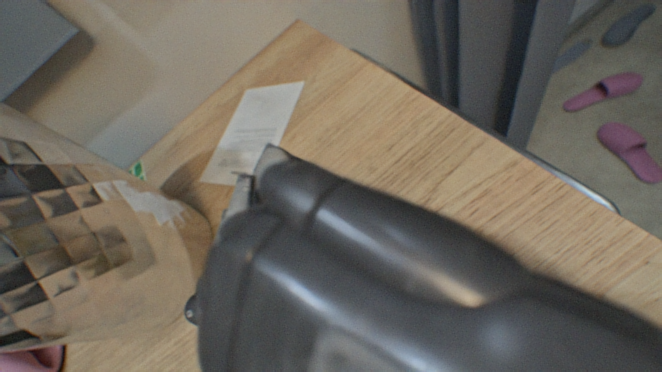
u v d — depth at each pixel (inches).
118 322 10.81
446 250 1.99
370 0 24.66
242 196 3.56
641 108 37.29
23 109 17.62
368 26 26.28
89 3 16.03
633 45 41.55
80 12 16.08
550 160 39.26
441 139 11.44
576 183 11.37
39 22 14.51
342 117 14.65
